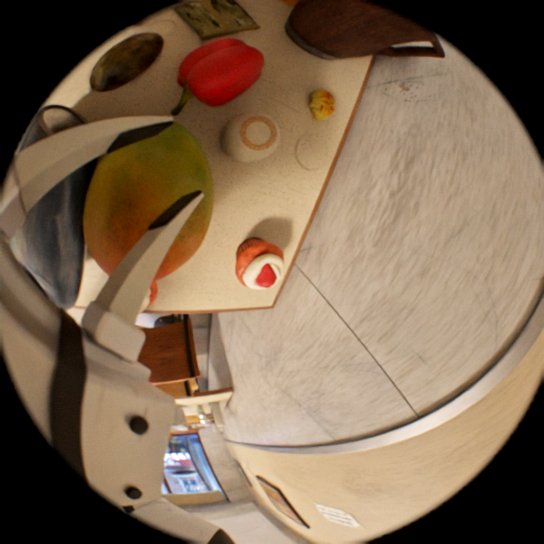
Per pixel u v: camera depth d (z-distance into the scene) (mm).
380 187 178
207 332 1486
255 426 521
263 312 459
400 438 97
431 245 127
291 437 306
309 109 154
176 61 50
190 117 114
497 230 53
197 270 241
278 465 344
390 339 164
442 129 76
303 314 313
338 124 180
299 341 318
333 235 256
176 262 118
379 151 168
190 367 366
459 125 52
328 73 114
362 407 173
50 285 51
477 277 78
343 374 217
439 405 80
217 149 154
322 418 234
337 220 248
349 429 178
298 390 307
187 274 237
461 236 94
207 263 242
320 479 175
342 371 220
